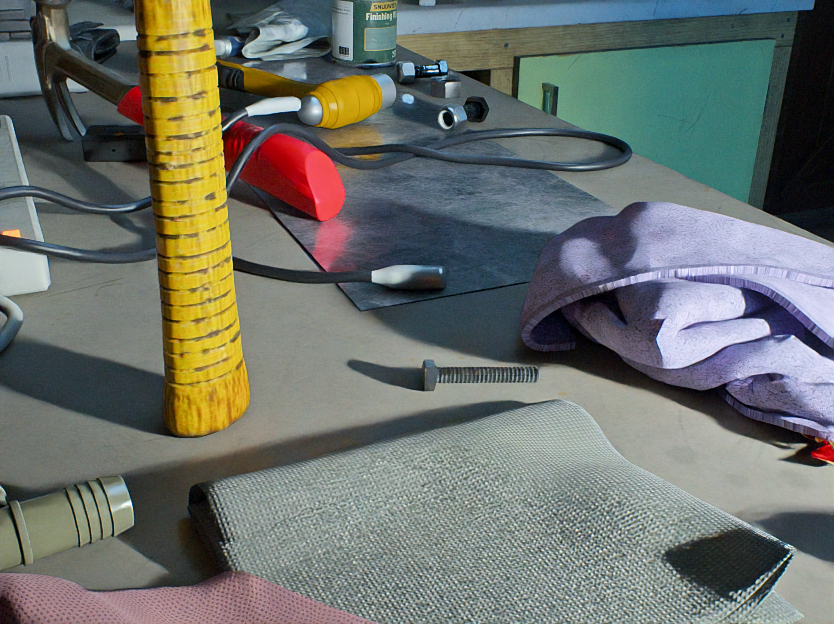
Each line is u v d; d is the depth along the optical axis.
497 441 0.387
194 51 0.357
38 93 0.954
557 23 1.476
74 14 1.302
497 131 0.847
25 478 0.390
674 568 0.336
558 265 0.494
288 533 0.348
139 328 0.511
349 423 0.431
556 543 0.350
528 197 0.708
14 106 0.924
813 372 0.421
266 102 0.687
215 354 0.407
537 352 0.495
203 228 0.384
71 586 0.283
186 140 0.366
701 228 0.497
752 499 0.386
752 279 0.449
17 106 0.924
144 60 0.352
